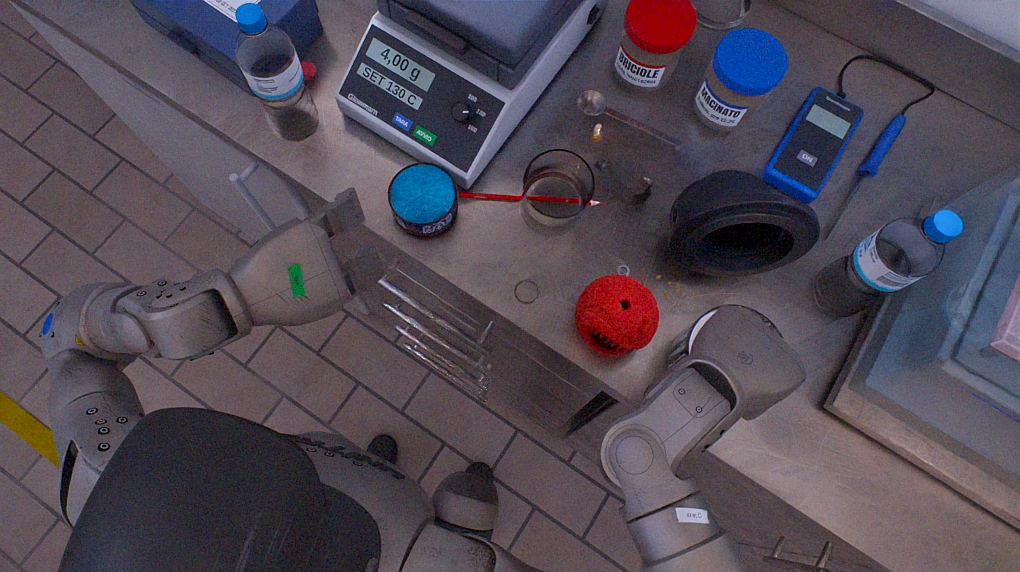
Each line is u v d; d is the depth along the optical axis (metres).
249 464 0.318
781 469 0.715
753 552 1.178
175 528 0.293
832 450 0.723
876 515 0.703
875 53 0.887
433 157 0.785
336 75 0.861
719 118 0.821
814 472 0.715
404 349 1.658
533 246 0.791
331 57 0.869
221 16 0.791
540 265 0.784
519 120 0.827
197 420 0.331
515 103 0.771
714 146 0.841
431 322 1.171
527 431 1.601
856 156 0.841
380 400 1.616
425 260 0.782
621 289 0.686
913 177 0.834
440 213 0.758
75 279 1.696
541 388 1.080
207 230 1.747
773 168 0.802
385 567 0.468
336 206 0.574
